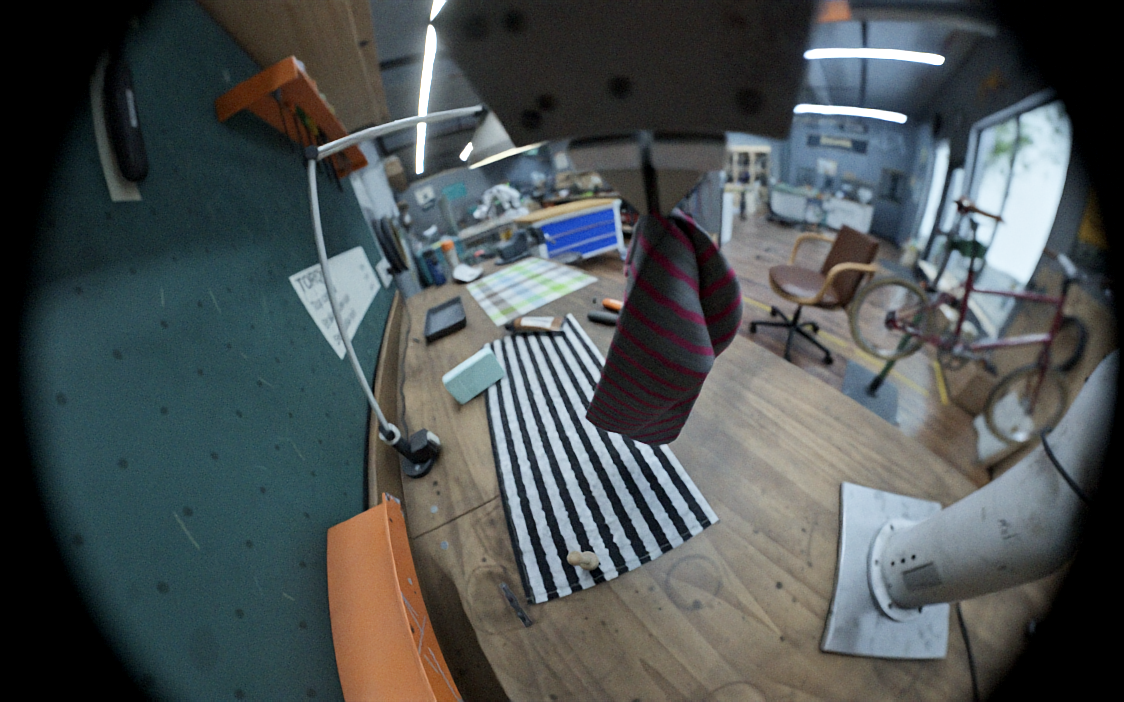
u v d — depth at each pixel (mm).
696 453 281
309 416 186
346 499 177
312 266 296
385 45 1118
